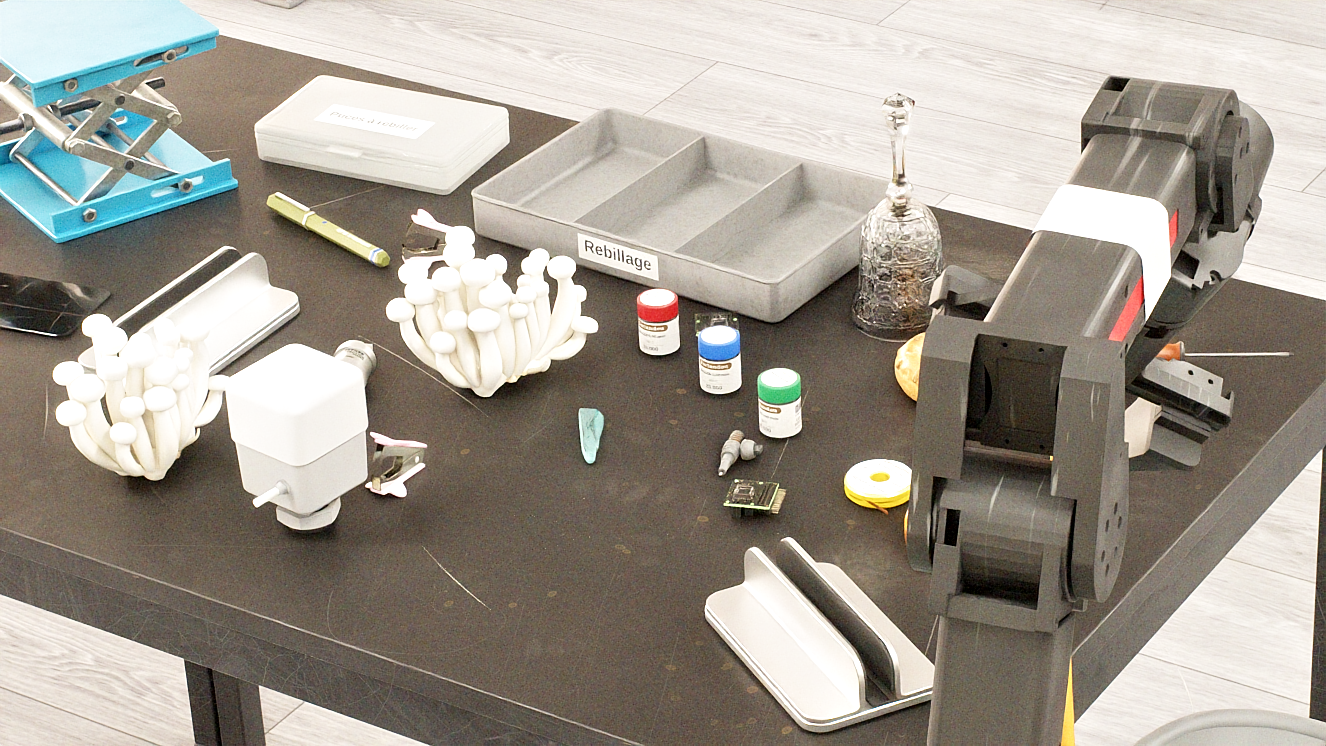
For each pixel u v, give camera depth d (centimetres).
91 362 242.7
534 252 238.6
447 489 228.1
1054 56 456.8
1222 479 224.8
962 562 154.4
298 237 260.1
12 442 235.9
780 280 243.6
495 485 228.3
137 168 263.5
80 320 249.8
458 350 235.7
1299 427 232.7
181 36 260.5
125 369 225.5
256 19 478.8
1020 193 423.4
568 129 274.0
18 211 265.8
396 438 234.0
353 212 263.2
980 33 464.1
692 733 203.4
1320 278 401.5
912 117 443.0
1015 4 471.7
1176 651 338.1
